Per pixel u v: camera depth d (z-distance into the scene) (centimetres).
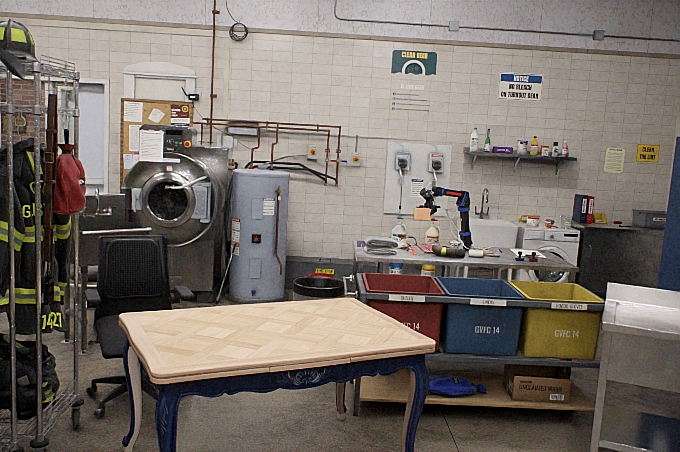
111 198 540.9
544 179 763.1
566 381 426.9
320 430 396.9
